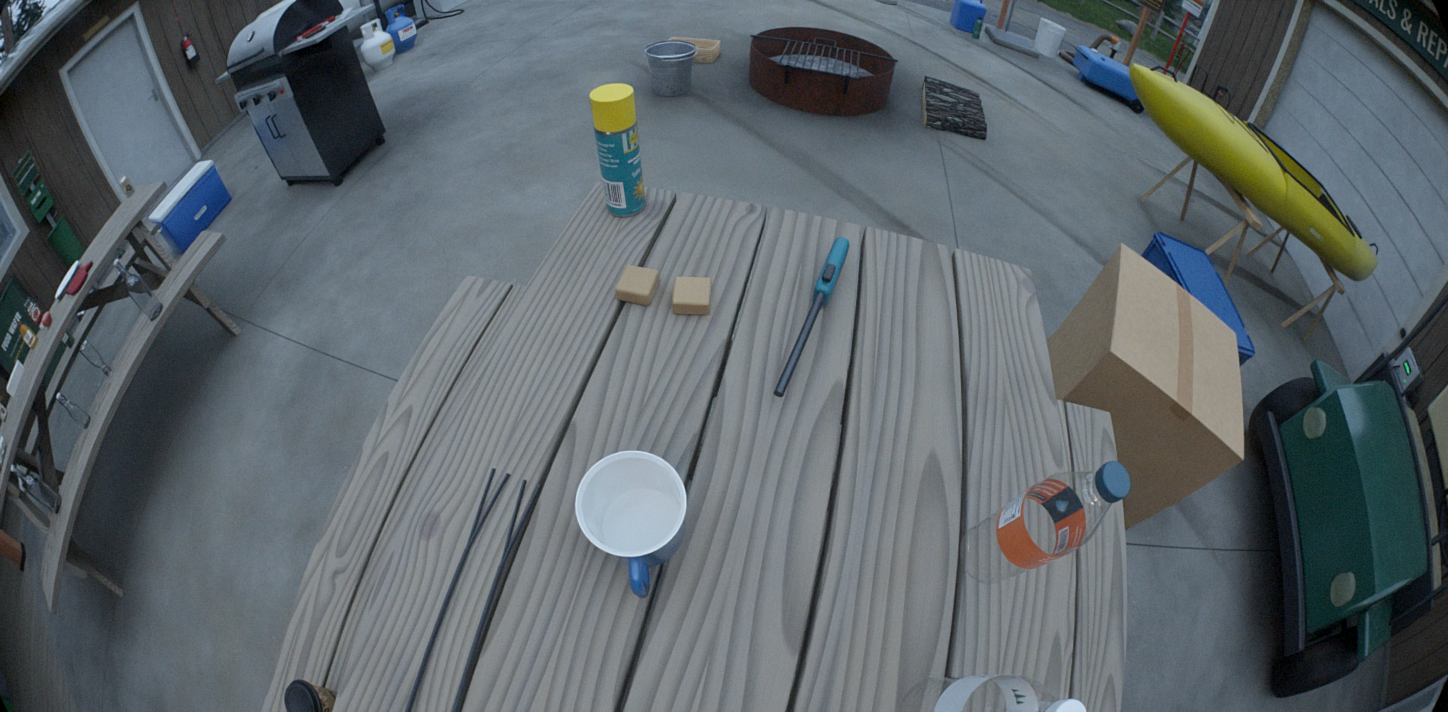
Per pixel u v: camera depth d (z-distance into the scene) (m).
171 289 1.073
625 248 0.656
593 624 0.388
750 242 0.666
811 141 2.193
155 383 1.311
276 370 1.394
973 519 0.445
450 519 0.435
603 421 0.506
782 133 2.227
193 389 1.314
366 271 1.684
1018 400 0.527
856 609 0.399
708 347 0.563
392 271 1.679
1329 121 1.360
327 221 1.904
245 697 0.717
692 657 0.374
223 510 1.052
